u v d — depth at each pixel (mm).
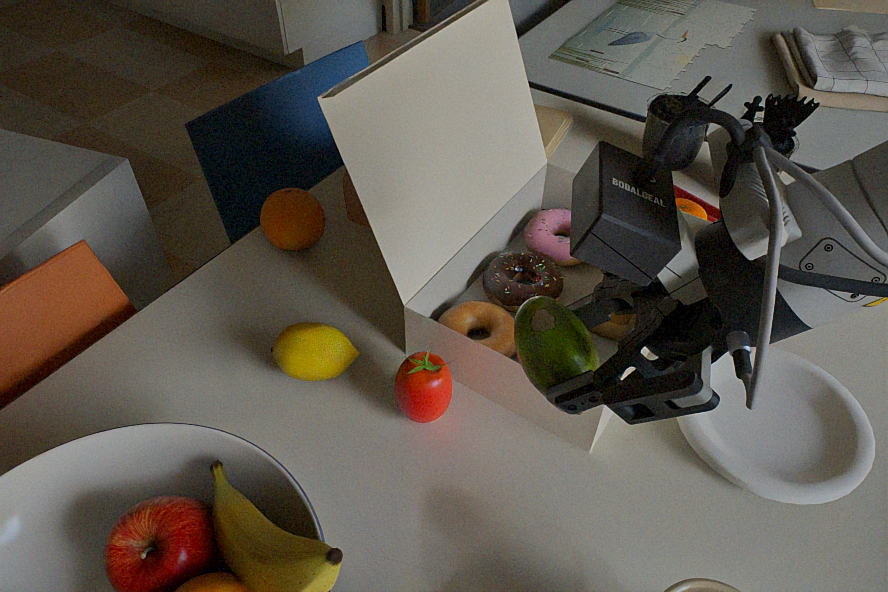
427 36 607
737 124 306
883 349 701
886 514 568
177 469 526
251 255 798
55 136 2350
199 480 526
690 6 1348
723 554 542
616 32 1257
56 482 504
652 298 403
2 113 2457
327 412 637
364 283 765
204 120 899
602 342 702
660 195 344
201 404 642
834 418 620
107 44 2878
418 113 624
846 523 562
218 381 662
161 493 526
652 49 1206
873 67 1091
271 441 613
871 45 1161
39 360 697
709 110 309
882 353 697
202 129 900
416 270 645
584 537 551
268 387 657
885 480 591
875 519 565
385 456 603
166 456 524
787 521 563
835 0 1374
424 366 585
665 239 321
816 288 322
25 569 487
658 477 591
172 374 668
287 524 491
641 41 1230
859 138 998
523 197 792
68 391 652
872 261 308
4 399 677
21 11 3112
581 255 335
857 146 982
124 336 704
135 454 520
